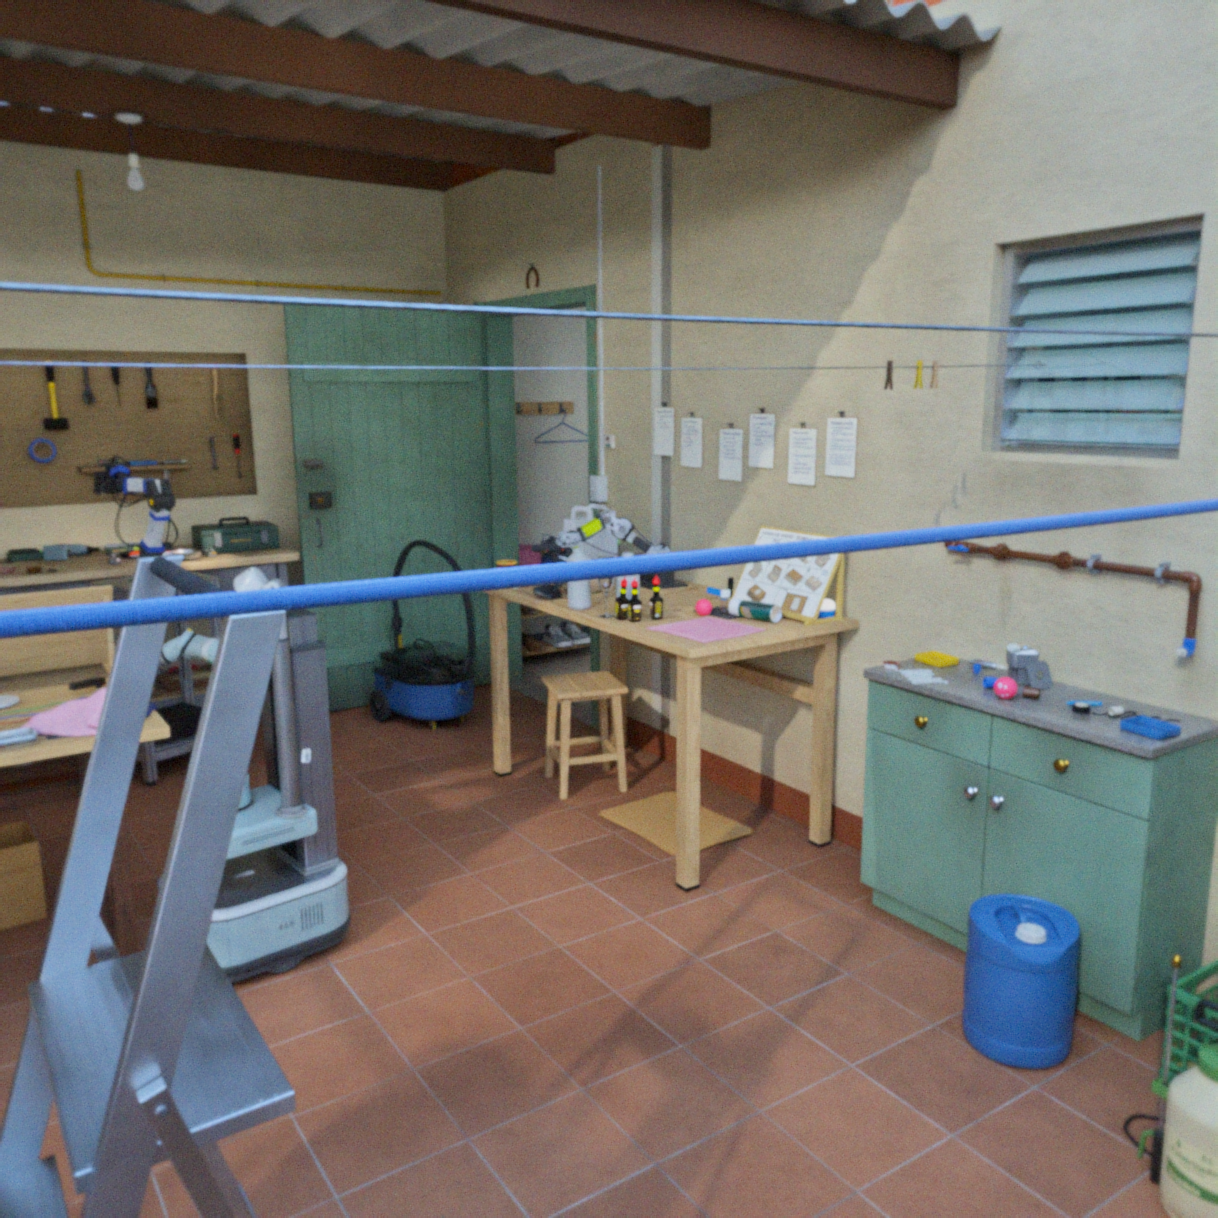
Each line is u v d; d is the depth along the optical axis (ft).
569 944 10.523
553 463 21.834
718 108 13.154
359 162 18.419
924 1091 8.303
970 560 10.816
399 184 18.868
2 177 15.830
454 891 11.662
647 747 16.128
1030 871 9.382
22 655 10.458
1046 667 9.942
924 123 10.676
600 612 12.635
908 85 9.943
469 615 16.567
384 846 12.839
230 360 17.946
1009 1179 7.394
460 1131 7.890
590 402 16.246
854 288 11.671
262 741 16.788
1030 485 10.147
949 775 9.999
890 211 11.146
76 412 16.796
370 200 18.881
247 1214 5.004
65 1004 4.076
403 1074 8.550
